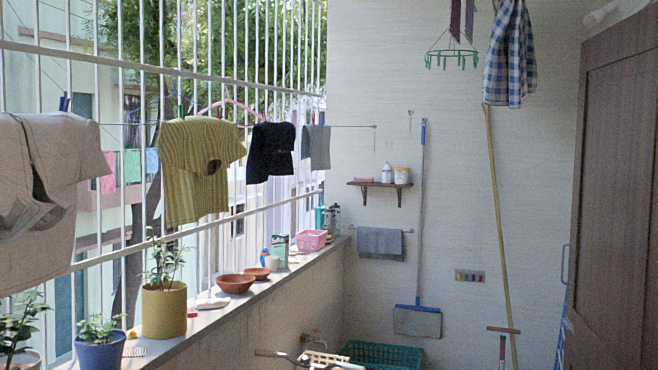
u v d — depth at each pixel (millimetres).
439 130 3994
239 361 2710
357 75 4128
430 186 4042
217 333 2495
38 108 1753
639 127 1576
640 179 1555
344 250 4259
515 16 2686
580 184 2162
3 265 1212
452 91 3949
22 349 1520
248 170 2280
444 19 3927
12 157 1147
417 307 4093
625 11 2396
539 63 3779
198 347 2350
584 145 2145
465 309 4041
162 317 2139
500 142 3886
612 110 1814
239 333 2696
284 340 3232
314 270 3660
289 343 3307
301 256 3522
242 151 2060
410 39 4002
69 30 1852
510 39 2743
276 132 2420
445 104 3969
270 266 3143
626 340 1624
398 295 4169
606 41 1891
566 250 3822
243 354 2746
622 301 1665
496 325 3989
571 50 3719
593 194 1987
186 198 1803
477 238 3979
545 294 3882
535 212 3858
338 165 4221
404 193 4098
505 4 2724
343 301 4293
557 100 3765
